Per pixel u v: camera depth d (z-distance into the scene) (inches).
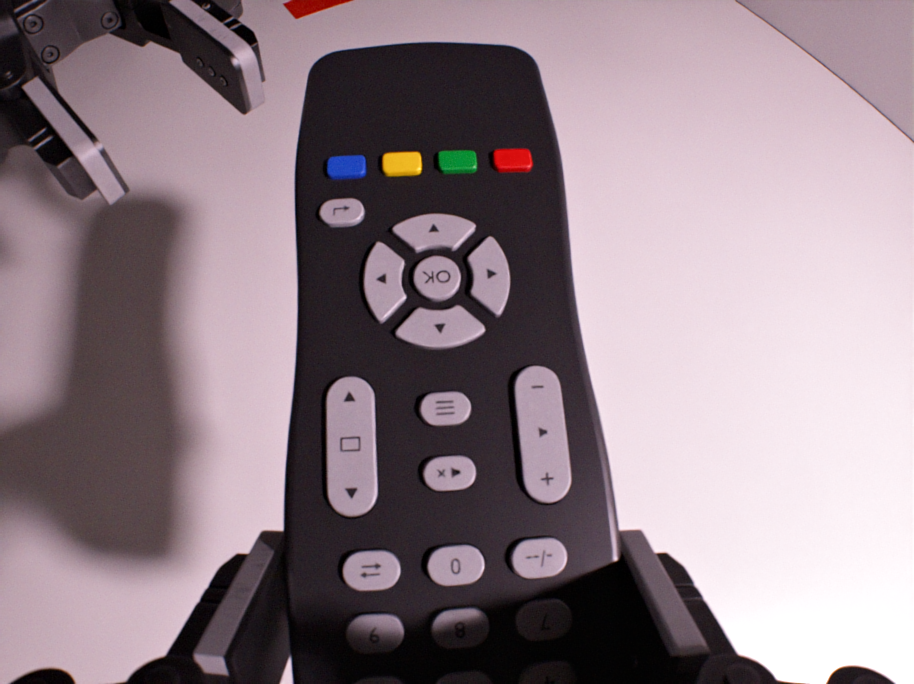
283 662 3.56
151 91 18.19
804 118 17.18
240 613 3.06
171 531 10.76
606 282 13.68
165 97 17.93
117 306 13.53
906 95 16.36
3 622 9.58
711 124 16.78
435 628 3.43
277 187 15.43
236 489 11.22
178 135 16.80
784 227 14.63
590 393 4.04
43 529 10.65
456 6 20.33
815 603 9.82
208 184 15.59
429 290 4.19
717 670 2.54
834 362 12.52
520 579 3.60
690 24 19.99
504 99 4.90
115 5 5.51
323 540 3.63
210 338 13.01
